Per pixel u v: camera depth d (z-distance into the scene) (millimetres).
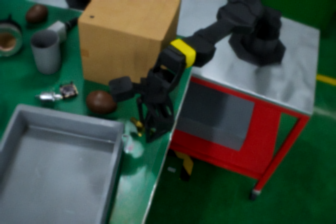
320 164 1791
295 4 2244
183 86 985
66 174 780
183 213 1568
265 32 1211
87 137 845
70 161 802
